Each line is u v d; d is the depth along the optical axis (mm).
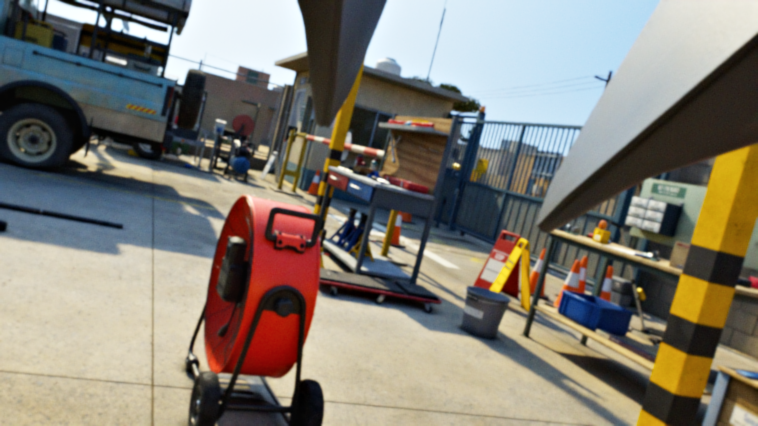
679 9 100
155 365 2400
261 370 2107
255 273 1955
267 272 1973
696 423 3403
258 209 2106
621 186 101
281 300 1943
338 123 6098
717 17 84
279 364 2088
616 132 100
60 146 6456
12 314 2547
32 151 6459
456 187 11450
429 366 3231
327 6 95
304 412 2075
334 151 6128
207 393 1867
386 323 3867
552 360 3980
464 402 2836
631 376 4077
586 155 110
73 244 3880
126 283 3351
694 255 2010
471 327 4131
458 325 4288
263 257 1982
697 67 82
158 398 2139
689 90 81
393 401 2637
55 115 6392
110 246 4061
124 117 6613
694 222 3954
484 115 11447
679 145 88
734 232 1935
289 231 2082
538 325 4959
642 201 4211
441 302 4512
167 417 2024
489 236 10178
